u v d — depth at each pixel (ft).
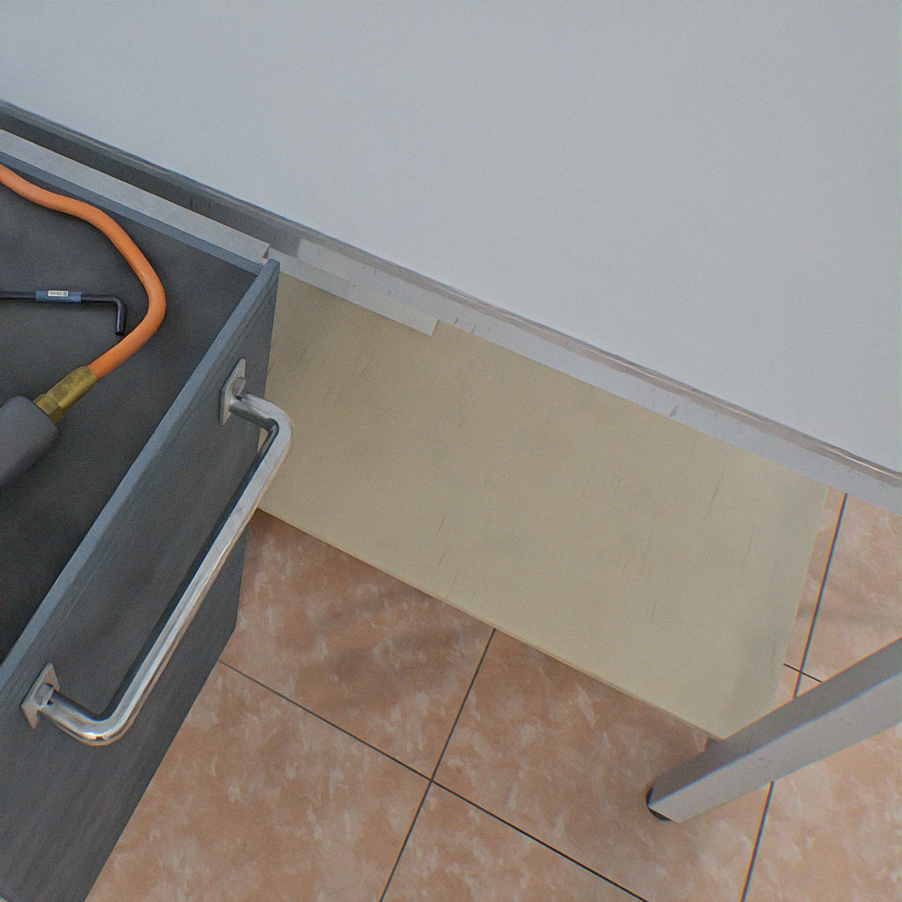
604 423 4.960
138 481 2.267
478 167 2.359
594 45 1.990
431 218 2.555
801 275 2.135
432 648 5.164
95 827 3.682
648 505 4.729
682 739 4.910
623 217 2.256
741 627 4.421
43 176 2.814
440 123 2.321
